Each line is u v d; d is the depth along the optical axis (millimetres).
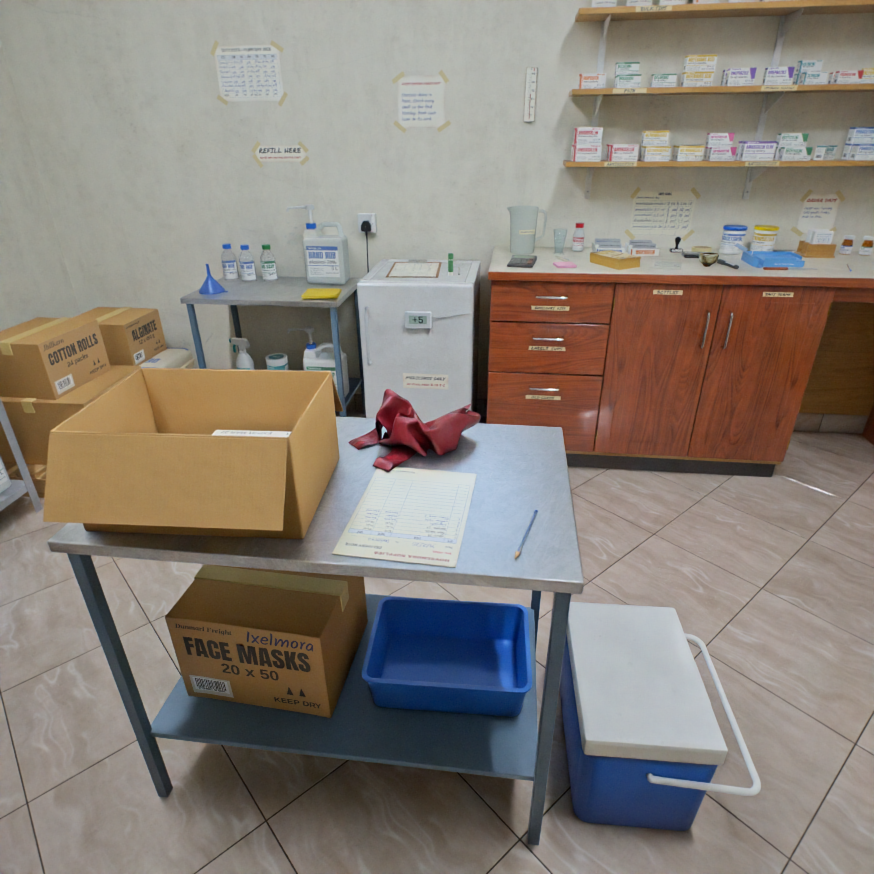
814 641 1791
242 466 929
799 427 3026
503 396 2549
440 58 2490
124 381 1153
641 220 2681
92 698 1635
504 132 2588
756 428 2468
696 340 2334
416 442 1265
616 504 2455
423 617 1518
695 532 2280
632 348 2378
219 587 1349
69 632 1852
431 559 969
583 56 2424
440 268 2649
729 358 2347
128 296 3174
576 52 2421
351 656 1448
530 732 1293
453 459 1268
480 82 2512
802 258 2465
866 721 1549
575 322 2363
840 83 2221
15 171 2790
